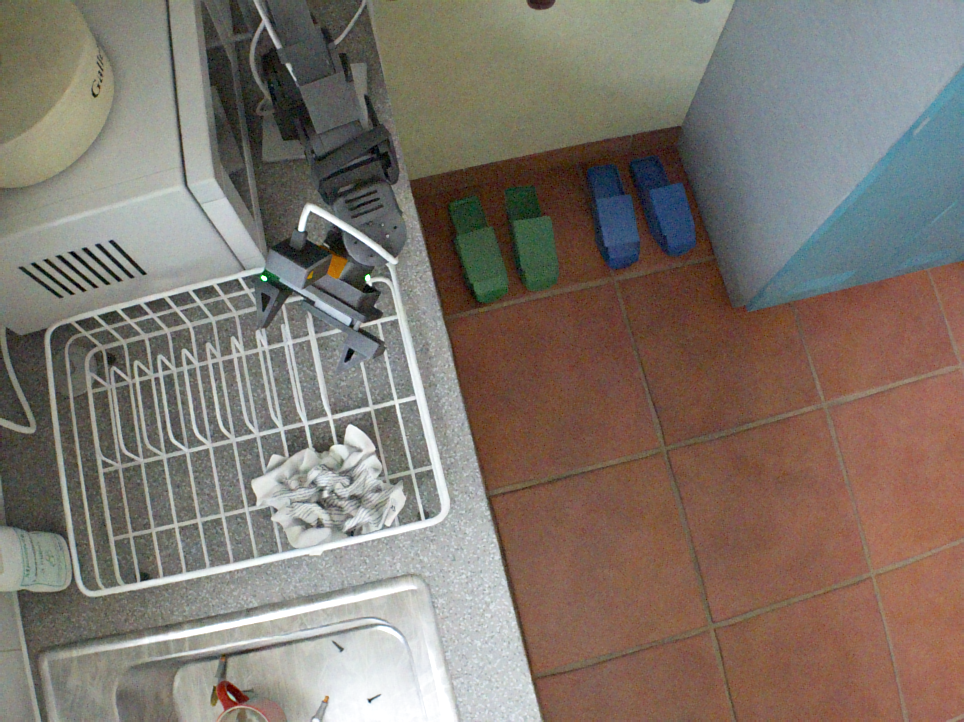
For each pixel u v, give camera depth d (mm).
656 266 2028
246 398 1023
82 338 1043
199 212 858
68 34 746
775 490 1896
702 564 1857
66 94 731
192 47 841
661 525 1880
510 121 1828
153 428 1015
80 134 785
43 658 940
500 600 965
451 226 2055
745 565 1855
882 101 1146
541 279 1968
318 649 1113
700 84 1827
